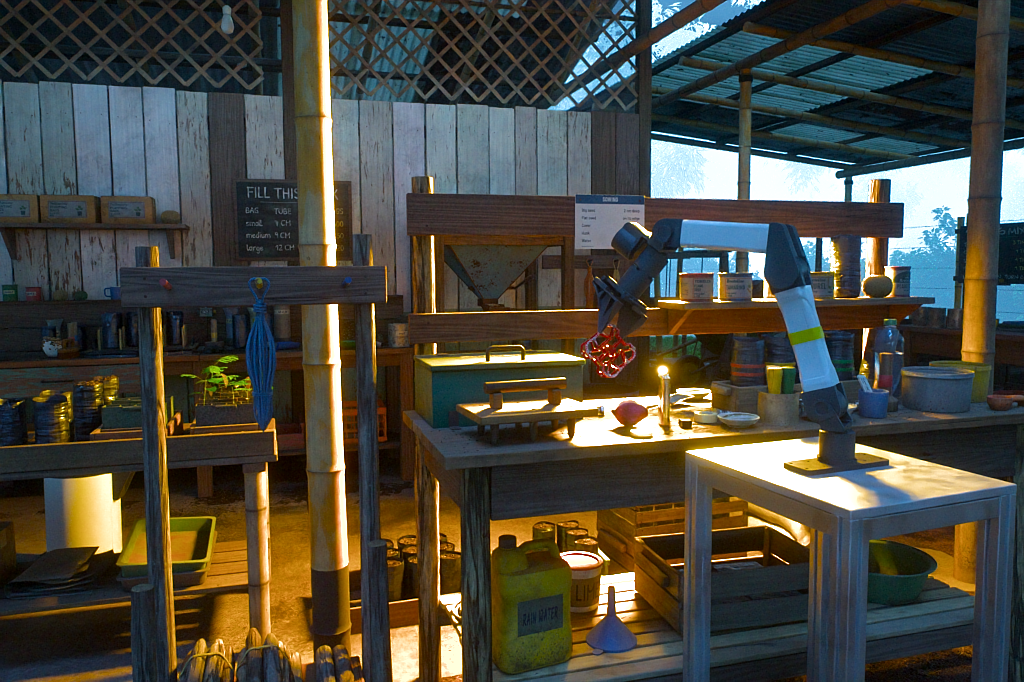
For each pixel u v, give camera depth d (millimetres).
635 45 5044
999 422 1960
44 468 2119
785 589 1979
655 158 27374
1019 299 9498
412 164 4840
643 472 1728
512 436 1751
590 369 5404
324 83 2077
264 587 2333
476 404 1764
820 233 2390
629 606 2117
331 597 2173
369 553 1685
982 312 2763
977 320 2773
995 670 1353
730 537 2259
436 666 2173
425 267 2077
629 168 5248
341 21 6350
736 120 8491
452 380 1847
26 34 4235
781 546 2205
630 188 5261
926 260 10688
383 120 4770
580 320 2190
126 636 2481
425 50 6961
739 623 1956
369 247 1883
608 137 5189
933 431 1945
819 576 1722
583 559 2143
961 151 8206
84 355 3917
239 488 4172
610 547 2926
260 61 5636
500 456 1596
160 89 4412
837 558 1231
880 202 2446
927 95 6961
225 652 1908
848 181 9827
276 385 4713
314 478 2147
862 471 1432
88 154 4336
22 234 4275
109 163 4368
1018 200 30377
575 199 2156
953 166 32085
